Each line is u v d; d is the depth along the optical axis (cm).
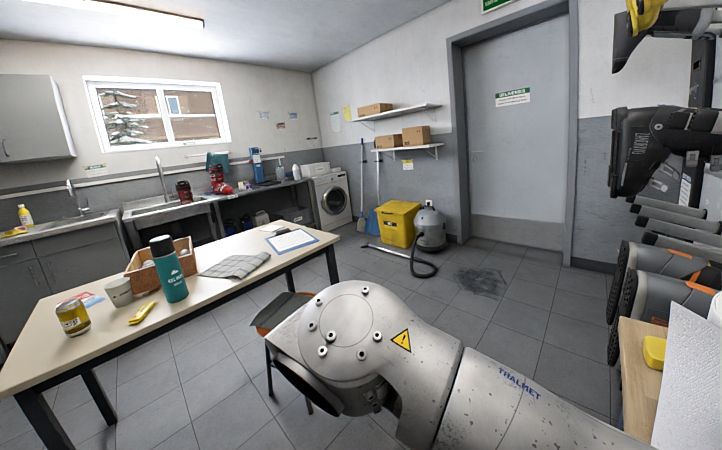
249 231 159.7
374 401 14.2
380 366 13.3
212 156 277.6
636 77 147.5
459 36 217.2
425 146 232.9
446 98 240.3
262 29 228.3
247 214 291.1
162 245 81.1
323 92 370.8
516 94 217.8
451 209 263.4
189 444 97.1
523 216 236.3
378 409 15.4
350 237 321.9
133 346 72.5
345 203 367.1
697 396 21.6
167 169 254.7
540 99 206.2
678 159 141.8
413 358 13.6
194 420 107.6
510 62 215.4
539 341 131.2
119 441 97.9
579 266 192.0
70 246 168.1
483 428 10.9
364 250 277.8
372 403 14.2
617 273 71.9
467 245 259.6
